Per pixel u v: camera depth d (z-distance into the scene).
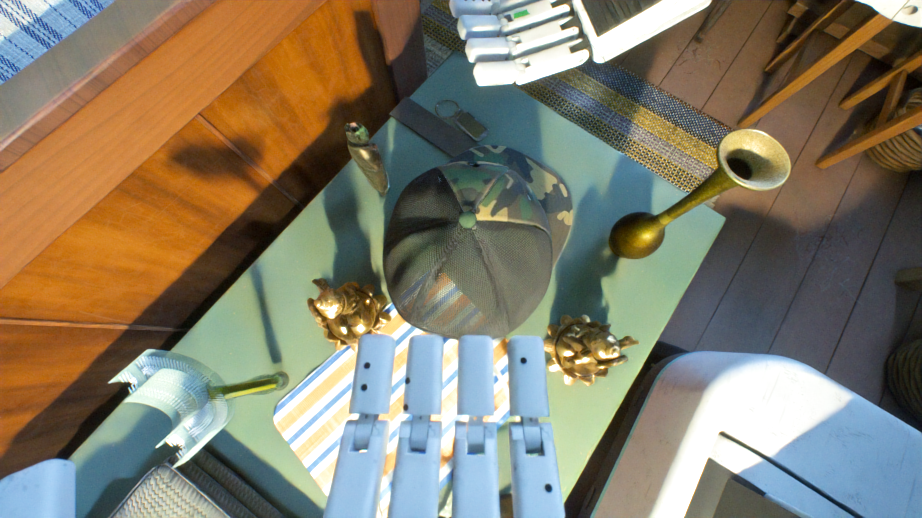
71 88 0.250
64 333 0.375
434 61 1.075
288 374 0.362
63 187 0.289
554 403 0.359
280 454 0.342
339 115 0.530
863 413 0.475
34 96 0.247
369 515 0.103
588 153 0.438
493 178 0.285
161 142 0.331
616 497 0.533
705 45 1.119
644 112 1.040
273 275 0.389
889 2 0.202
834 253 0.939
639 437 0.566
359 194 0.417
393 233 0.336
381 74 0.554
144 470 0.336
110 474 0.335
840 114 1.059
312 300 0.297
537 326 0.380
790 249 0.939
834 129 1.044
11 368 0.351
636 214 0.359
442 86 0.461
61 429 0.450
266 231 0.551
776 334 0.880
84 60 0.255
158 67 0.293
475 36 0.248
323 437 0.345
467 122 0.442
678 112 1.042
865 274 0.925
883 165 1.001
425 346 0.130
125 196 0.342
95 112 0.276
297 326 0.375
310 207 0.411
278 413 0.350
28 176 0.266
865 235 0.955
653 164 0.994
